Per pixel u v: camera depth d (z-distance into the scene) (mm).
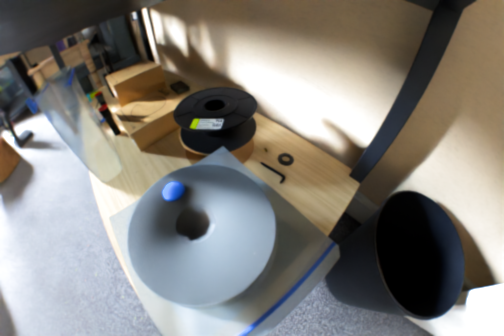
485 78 125
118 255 292
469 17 96
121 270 443
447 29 114
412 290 280
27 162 742
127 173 432
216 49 597
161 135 511
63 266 402
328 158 473
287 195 398
